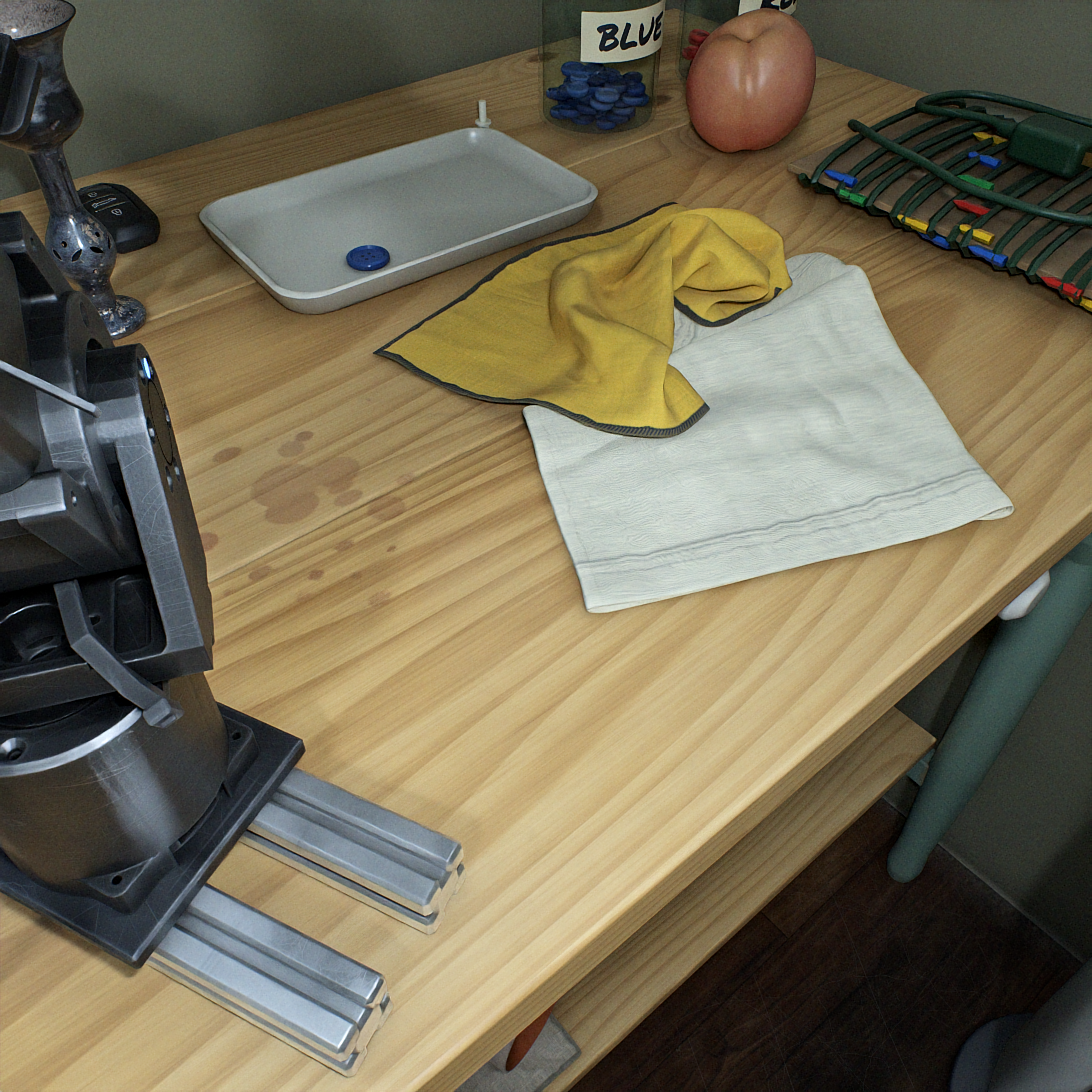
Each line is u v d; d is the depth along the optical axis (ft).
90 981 0.831
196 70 2.027
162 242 1.765
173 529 0.657
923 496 1.238
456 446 1.346
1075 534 1.271
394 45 2.285
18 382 0.527
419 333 1.530
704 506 1.227
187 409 1.407
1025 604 1.473
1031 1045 2.633
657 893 0.916
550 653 1.085
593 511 1.236
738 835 0.994
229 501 1.266
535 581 1.163
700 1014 3.172
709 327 1.507
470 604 1.137
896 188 1.765
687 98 1.969
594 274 1.505
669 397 1.321
